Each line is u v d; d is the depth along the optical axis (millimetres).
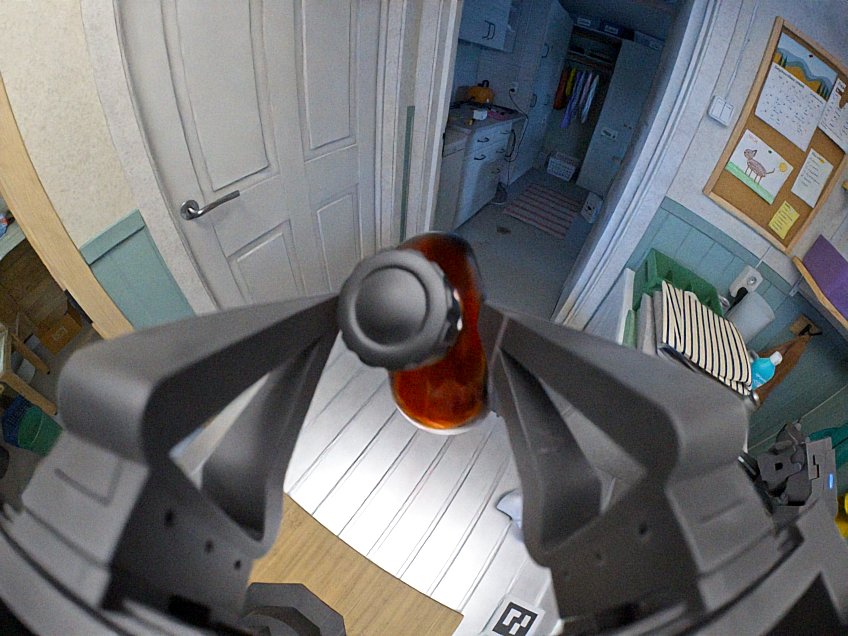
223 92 481
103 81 211
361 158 1022
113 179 330
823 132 250
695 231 706
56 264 278
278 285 995
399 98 879
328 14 544
